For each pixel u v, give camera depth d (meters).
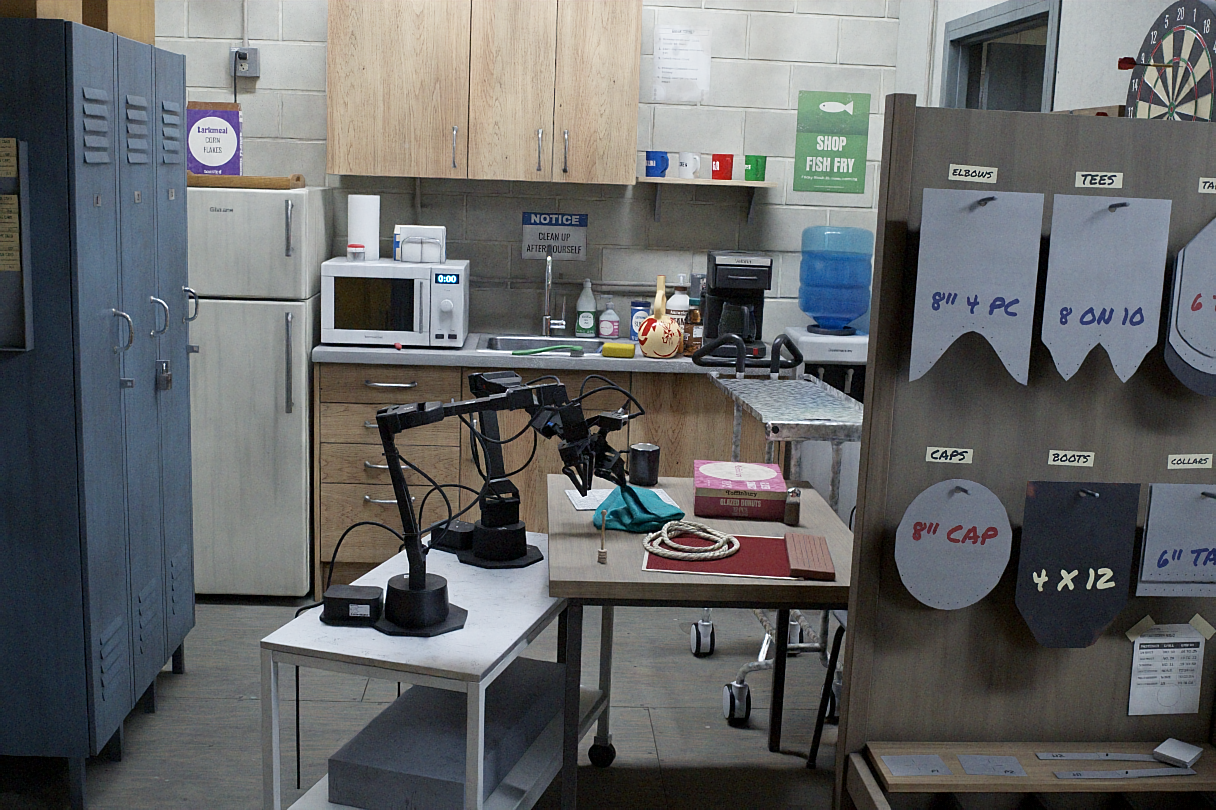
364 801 2.680
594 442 2.917
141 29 3.400
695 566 2.669
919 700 2.404
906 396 2.297
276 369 4.373
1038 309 2.281
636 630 4.441
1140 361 2.238
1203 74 2.515
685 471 4.575
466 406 2.605
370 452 4.508
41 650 2.948
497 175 4.595
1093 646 2.402
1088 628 2.323
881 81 4.922
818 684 4.022
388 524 4.558
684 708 3.805
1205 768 2.332
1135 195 2.252
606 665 3.348
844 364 4.745
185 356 3.705
